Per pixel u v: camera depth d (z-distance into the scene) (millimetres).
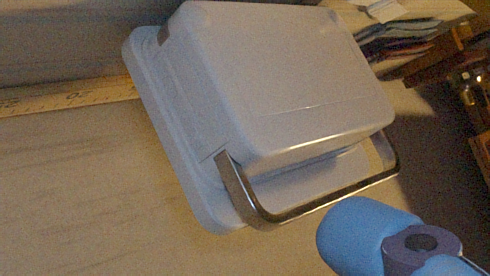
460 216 845
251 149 263
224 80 272
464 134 947
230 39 291
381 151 379
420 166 819
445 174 859
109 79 378
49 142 456
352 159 383
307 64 328
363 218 125
